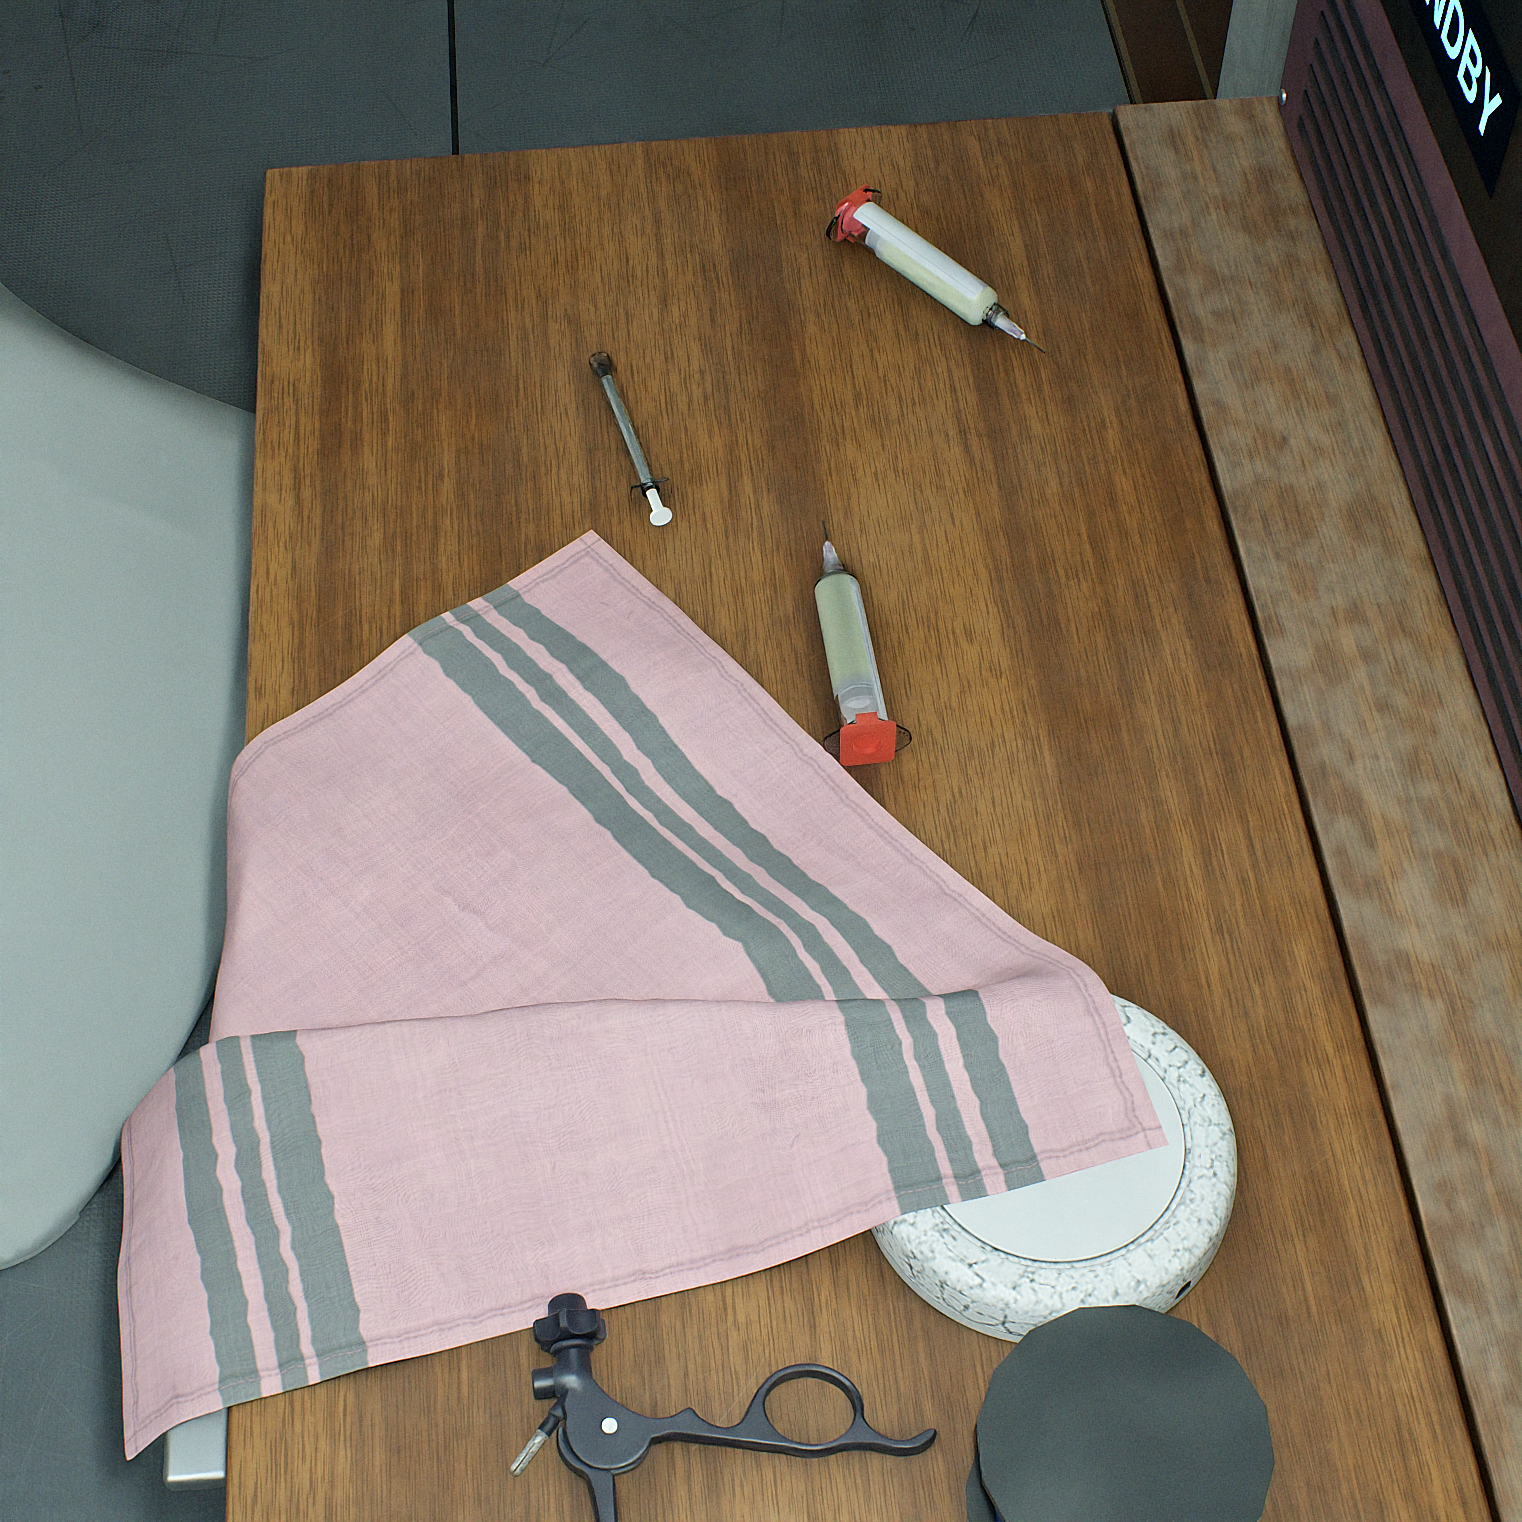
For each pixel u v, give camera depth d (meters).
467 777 0.961
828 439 1.068
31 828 1.516
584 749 0.963
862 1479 0.799
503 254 1.137
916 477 1.054
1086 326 1.108
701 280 1.126
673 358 1.097
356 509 1.045
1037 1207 0.825
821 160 1.174
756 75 2.168
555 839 0.932
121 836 1.566
